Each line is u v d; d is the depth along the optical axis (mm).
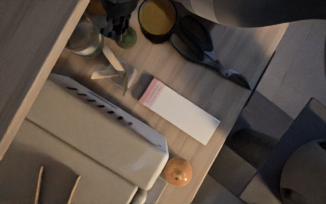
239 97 880
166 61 875
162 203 875
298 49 1773
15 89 351
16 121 359
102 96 871
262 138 1365
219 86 879
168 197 876
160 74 875
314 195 778
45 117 595
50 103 595
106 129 597
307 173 824
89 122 597
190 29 876
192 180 877
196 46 877
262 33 881
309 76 1774
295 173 859
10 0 351
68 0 352
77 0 353
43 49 352
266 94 1769
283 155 909
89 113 597
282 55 1771
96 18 870
